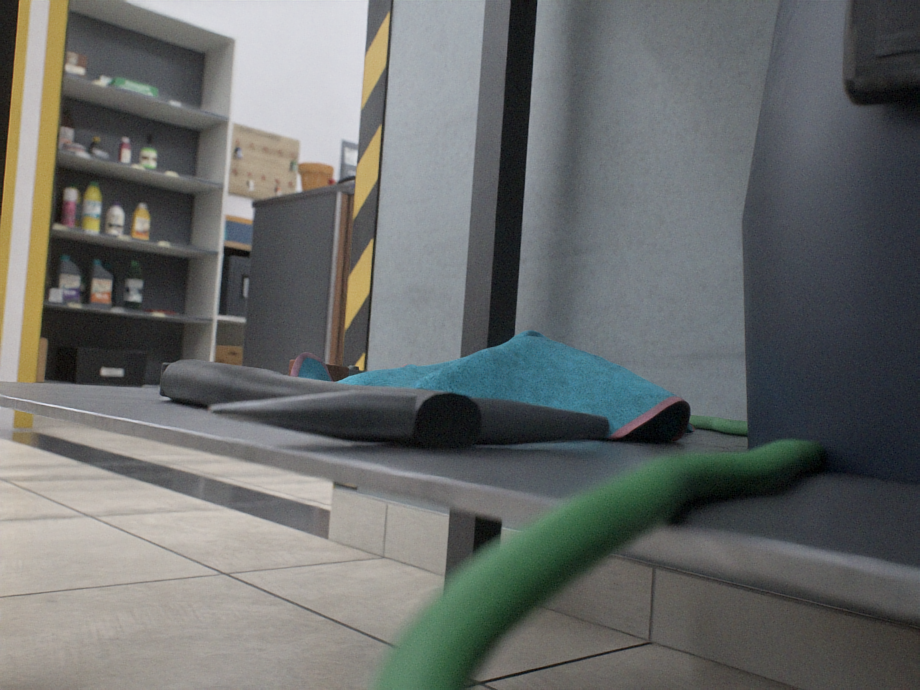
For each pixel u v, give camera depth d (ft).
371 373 1.555
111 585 2.979
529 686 2.256
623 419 1.331
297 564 3.486
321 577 3.291
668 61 2.872
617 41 3.034
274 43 17.131
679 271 2.779
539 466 0.816
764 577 0.460
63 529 3.873
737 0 2.703
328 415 0.872
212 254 15.251
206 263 15.521
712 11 2.765
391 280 3.862
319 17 17.795
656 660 2.554
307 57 17.626
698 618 2.618
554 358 1.448
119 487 5.250
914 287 0.924
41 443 7.517
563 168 3.172
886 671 2.224
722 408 2.633
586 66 3.129
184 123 15.679
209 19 16.237
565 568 0.380
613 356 2.943
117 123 15.134
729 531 0.492
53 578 3.017
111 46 15.047
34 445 7.316
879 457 0.953
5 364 8.594
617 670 2.436
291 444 0.868
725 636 2.550
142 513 4.417
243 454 0.863
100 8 14.444
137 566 3.272
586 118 3.110
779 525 0.531
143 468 6.253
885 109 0.960
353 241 4.078
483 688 2.215
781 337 1.094
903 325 0.933
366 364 3.945
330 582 3.222
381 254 3.929
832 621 2.330
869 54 0.907
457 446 0.947
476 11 3.584
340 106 18.166
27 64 8.679
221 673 2.195
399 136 3.898
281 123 17.263
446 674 0.313
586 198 3.082
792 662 2.401
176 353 15.902
